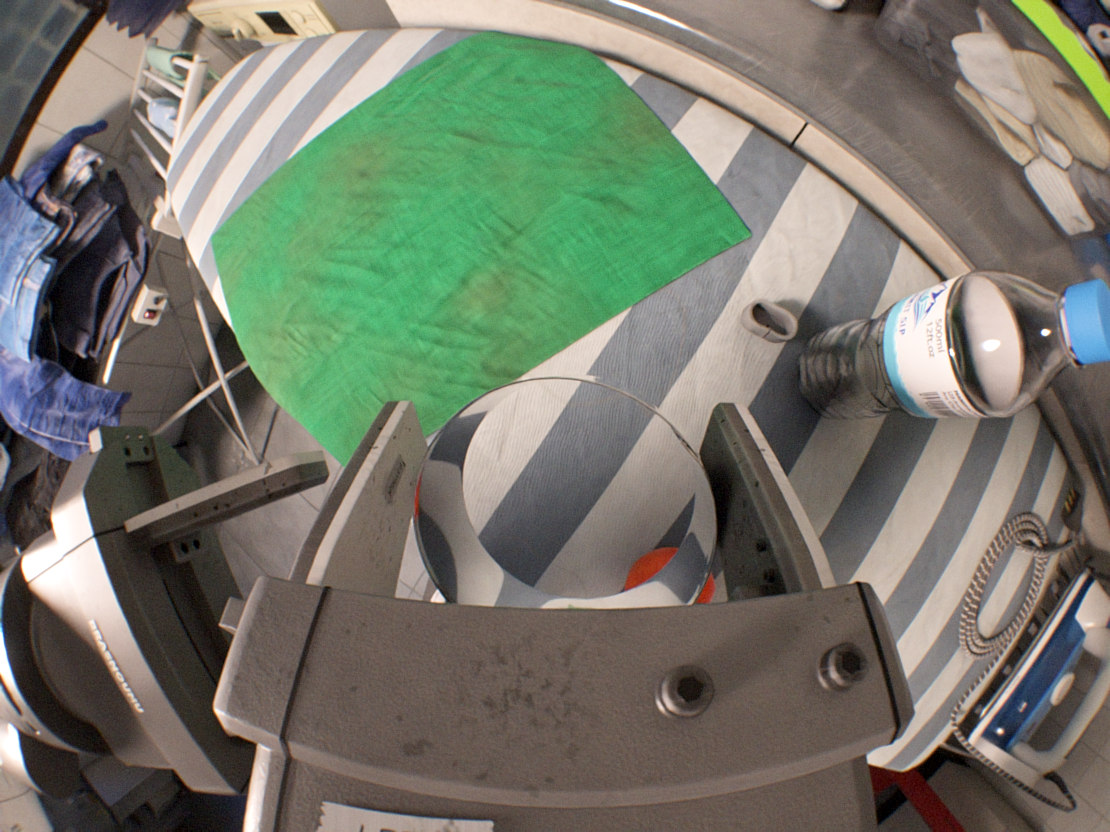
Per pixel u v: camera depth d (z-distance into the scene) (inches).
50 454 14.35
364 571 2.91
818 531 9.91
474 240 10.27
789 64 7.41
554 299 10.17
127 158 17.43
